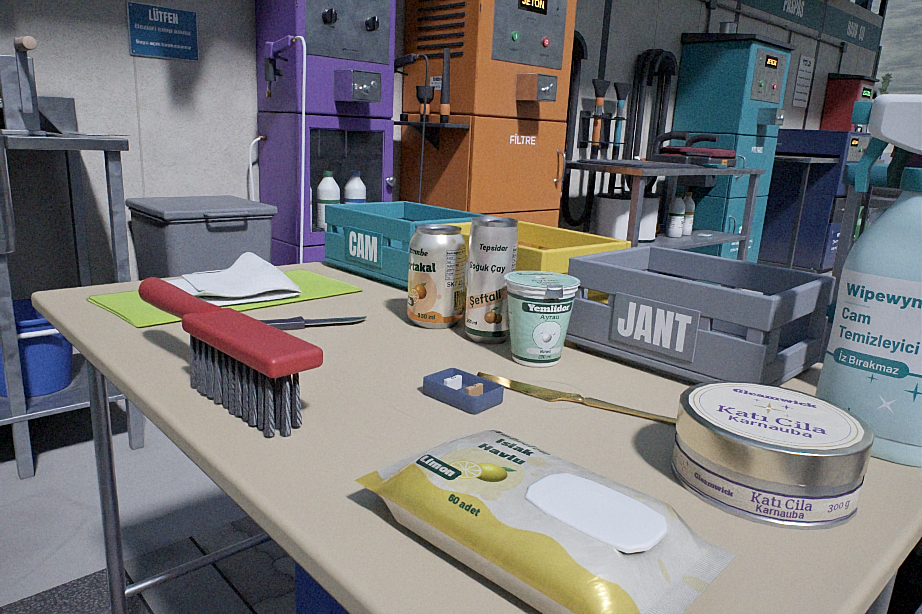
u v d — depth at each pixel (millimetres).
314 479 435
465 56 2531
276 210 2124
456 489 356
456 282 762
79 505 1615
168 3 2150
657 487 447
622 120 3770
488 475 367
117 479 1738
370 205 1106
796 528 407
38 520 1548
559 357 671
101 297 810
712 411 447
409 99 2804
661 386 631
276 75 2249
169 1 2151
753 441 406
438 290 754
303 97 2086
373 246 974
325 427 510
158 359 633
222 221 2020
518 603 330
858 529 410
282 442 483
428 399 573
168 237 1935
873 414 501
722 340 603
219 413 524
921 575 1152
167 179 2268
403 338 734
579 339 716
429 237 744
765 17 4854
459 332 766
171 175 2274
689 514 417
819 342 686
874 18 6292
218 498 1675
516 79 2645
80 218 2019
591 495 349
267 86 2238
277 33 2241
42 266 2072
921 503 445
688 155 3729
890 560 385
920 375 479
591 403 573
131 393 574
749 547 386
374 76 2258
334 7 2218
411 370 639
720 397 473
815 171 4928
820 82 5772
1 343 1625
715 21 4405
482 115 2571
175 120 2243
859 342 501
